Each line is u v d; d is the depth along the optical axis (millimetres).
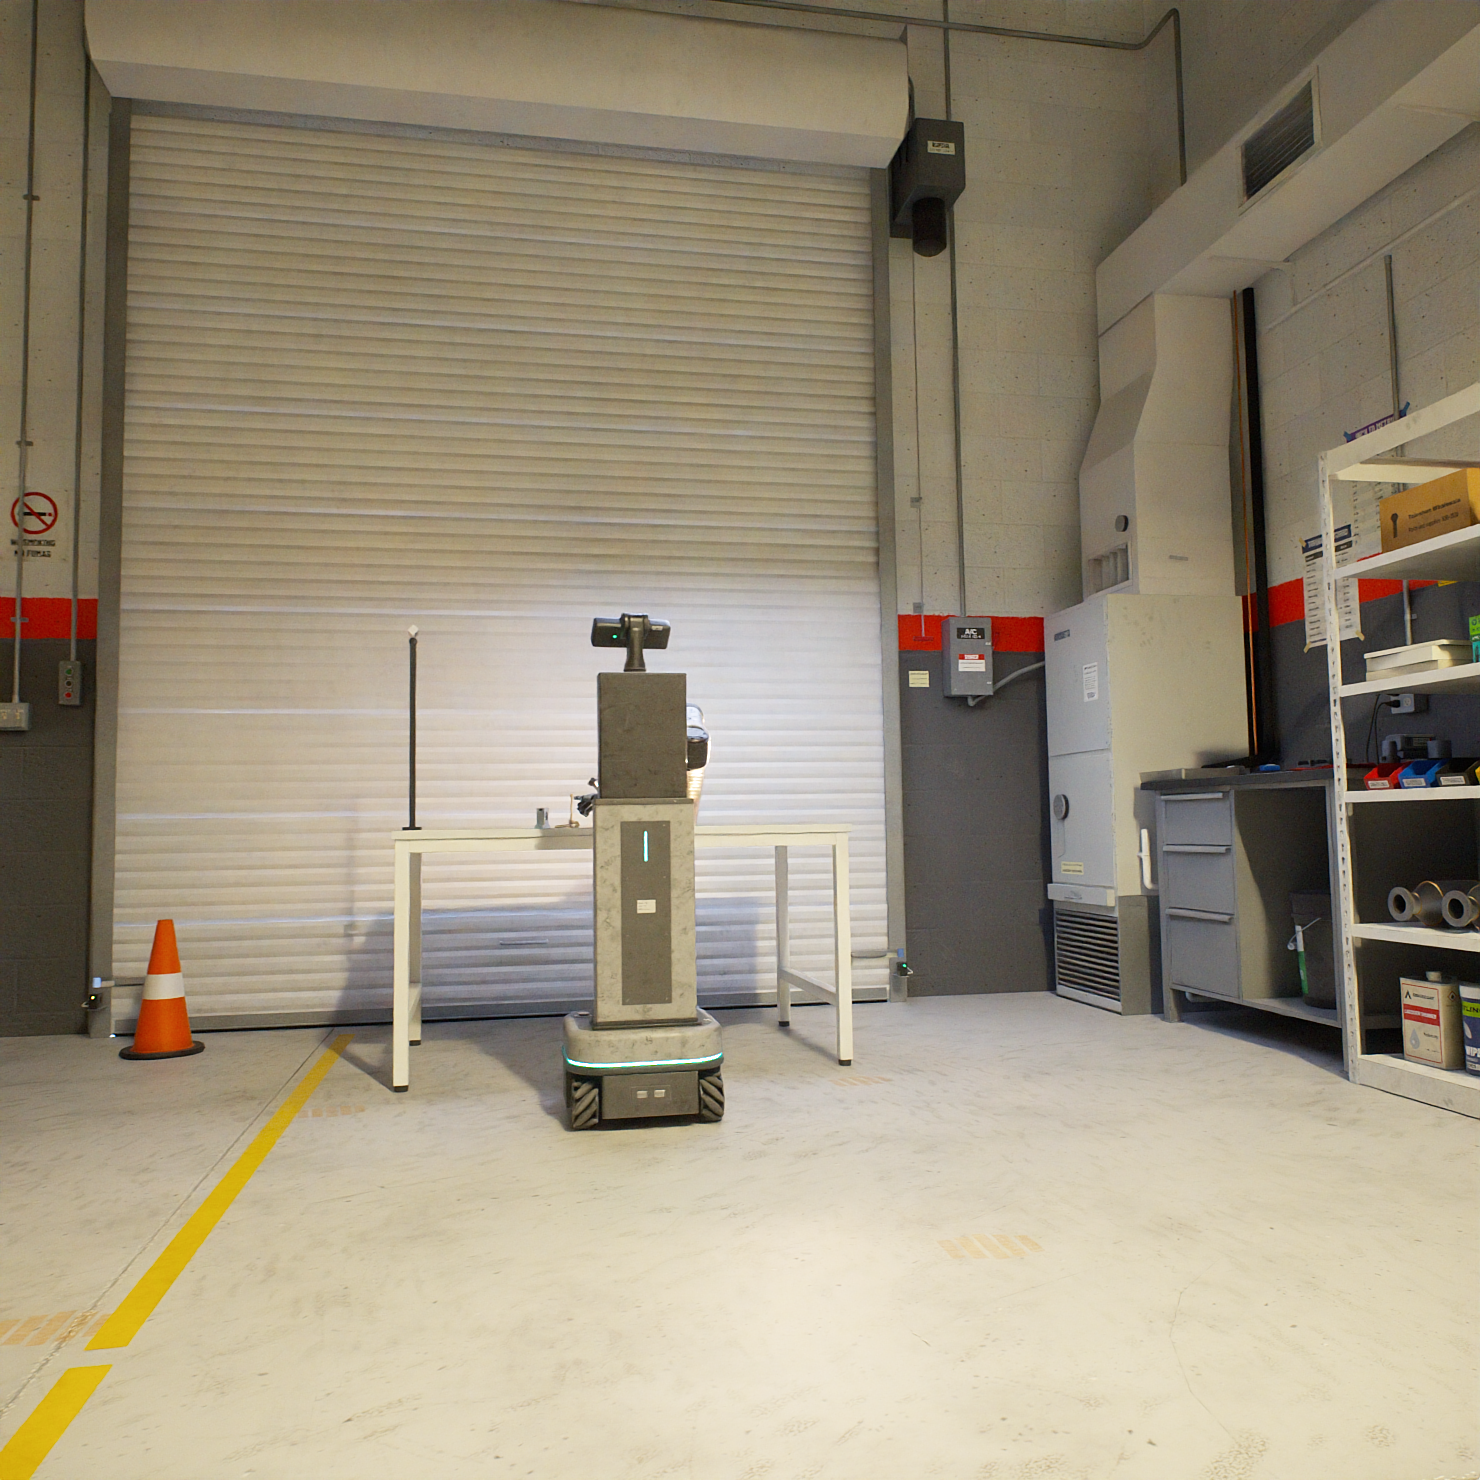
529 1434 1507
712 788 5068
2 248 4771
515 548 5005
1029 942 5381
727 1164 2699
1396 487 4190
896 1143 2854
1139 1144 2812
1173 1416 1528
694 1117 3140
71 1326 1861
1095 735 4865
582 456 5097
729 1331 1806
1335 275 4498
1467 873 3698
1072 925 5099
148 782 4653
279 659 4785
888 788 5173
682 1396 1602
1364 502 4347
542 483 5053
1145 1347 1729
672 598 5114
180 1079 3731
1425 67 3509
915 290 5507
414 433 4970
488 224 5117
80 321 4780
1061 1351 1720
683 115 4965
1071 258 5671
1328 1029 4299
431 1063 3926
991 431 5528
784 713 5166
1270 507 4882
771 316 5325
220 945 4639
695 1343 1766
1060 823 5173
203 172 4908
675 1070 3020
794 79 4990
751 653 5157
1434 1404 1549
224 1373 1691
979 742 5405
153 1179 2651
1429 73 3535
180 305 4845
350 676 4831
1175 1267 2036
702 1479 1397
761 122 5027
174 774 4668
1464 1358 1678
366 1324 1852
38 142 4826
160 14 4520
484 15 4758
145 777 4647
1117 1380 1628
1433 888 3313
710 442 5205
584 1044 3010
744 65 4952
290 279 4934
